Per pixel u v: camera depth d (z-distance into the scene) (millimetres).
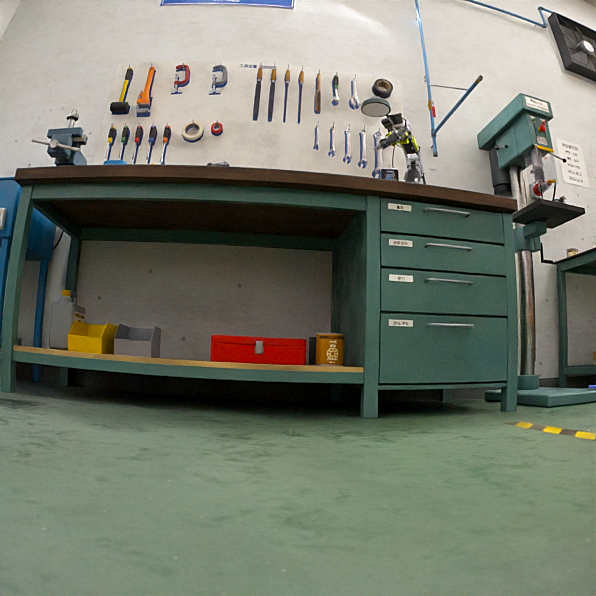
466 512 487
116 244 2182
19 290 1448
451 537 408
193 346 2172
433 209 1643
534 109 2026
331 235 2216
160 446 853
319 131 2403
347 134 2386
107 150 2175
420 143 2507
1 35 2215
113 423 1070
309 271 2305
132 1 2398
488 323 1651
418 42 2634
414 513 499
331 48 2525
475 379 1613
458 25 2722
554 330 2472
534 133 2028
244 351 1680
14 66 2219
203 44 2412
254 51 2449
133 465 667
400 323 1599
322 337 1723
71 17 2323
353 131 2432
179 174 1517
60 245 2135
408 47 2613
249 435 1090
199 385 2145
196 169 1528
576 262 2304
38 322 1964
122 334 1751
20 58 2233
